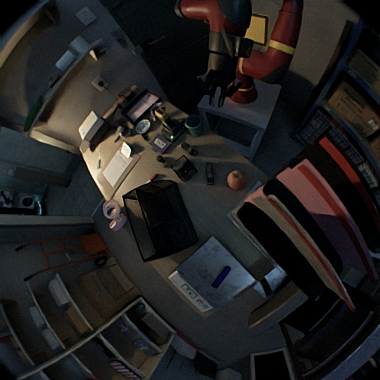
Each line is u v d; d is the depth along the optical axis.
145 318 1.252
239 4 0.087
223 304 0.506
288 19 0.136
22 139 0.943
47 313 0.617
